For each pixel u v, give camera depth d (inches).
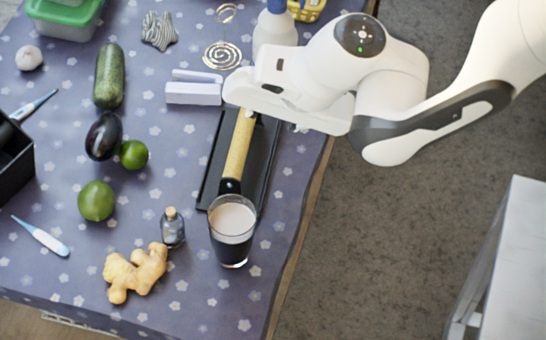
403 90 52.71
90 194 65.42
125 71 74.00
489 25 47.54
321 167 93.17
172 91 71.19
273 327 84.32
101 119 68.10
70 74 73.99
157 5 77.56
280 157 69.47
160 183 68.53
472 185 102.59
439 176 103.32
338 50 51.51
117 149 67.27
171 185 68.42
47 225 66.88
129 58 74.68
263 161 68.89
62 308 64.52
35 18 73.89
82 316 64.72
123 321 63.28
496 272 65.76
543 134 105.94
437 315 94.50
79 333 84.40
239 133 66.92
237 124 67.57
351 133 53.16
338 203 101.86
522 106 108.10
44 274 64.83
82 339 84.08
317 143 70.07
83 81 73.59
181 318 62.89
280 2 67.17
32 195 68.22
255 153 69.27
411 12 116.02
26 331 84.56
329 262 98.13
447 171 103.63
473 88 47.92
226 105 72.05
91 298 63.80
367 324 94.27
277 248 65.52
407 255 98.28
